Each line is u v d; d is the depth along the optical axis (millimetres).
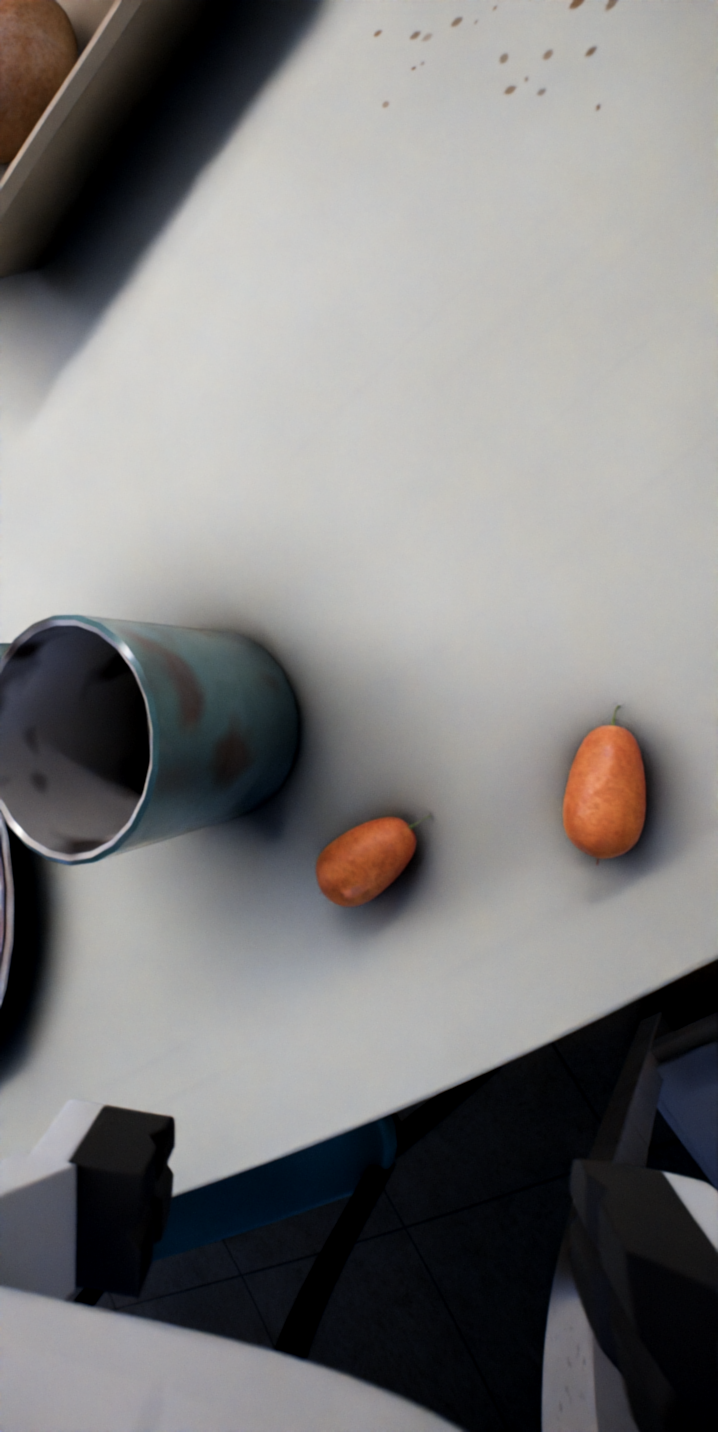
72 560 391
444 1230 1002
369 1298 1062
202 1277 1237
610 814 226
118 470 374
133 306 371
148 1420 52
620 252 245
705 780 230
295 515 317
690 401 233
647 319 241
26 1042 404
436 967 279
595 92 249
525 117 263
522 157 264
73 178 369
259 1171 652
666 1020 836
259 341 329
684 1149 844
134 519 368
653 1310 80
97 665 316
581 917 251
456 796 277
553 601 259
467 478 277
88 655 307
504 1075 969
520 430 266
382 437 296
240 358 334
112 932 371
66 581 394
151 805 242
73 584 391
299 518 316
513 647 266
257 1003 323
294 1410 53
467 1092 687
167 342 358
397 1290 1038
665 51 239
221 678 276
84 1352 56
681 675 235
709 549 231
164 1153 103
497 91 268
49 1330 58
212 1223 679
